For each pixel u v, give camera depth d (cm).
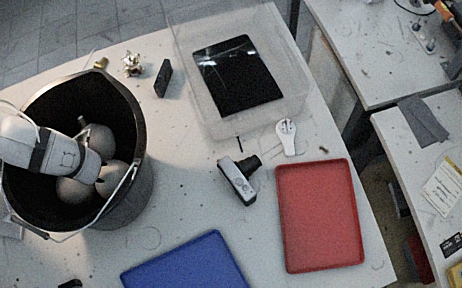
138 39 106.7
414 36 105.9
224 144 91.2
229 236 82.0
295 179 86.4
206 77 98.1
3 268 79.4
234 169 81.6
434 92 185.9
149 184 79.6
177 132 93.1
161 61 102.6
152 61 102.8
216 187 86.9
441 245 79.0
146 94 98.3
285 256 77.6
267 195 85.5
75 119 79.6
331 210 82.9
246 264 79.2
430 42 100.8
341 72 142.0
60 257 80.8
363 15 109.7
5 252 81.3
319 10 110.8
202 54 101.3
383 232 126.6
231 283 77.4
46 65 206.8
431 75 99.6
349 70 101.0
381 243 79.2
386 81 99.0
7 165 63.3
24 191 65.6
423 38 103.6
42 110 71.5
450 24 101.7
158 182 88.0
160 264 79.6
